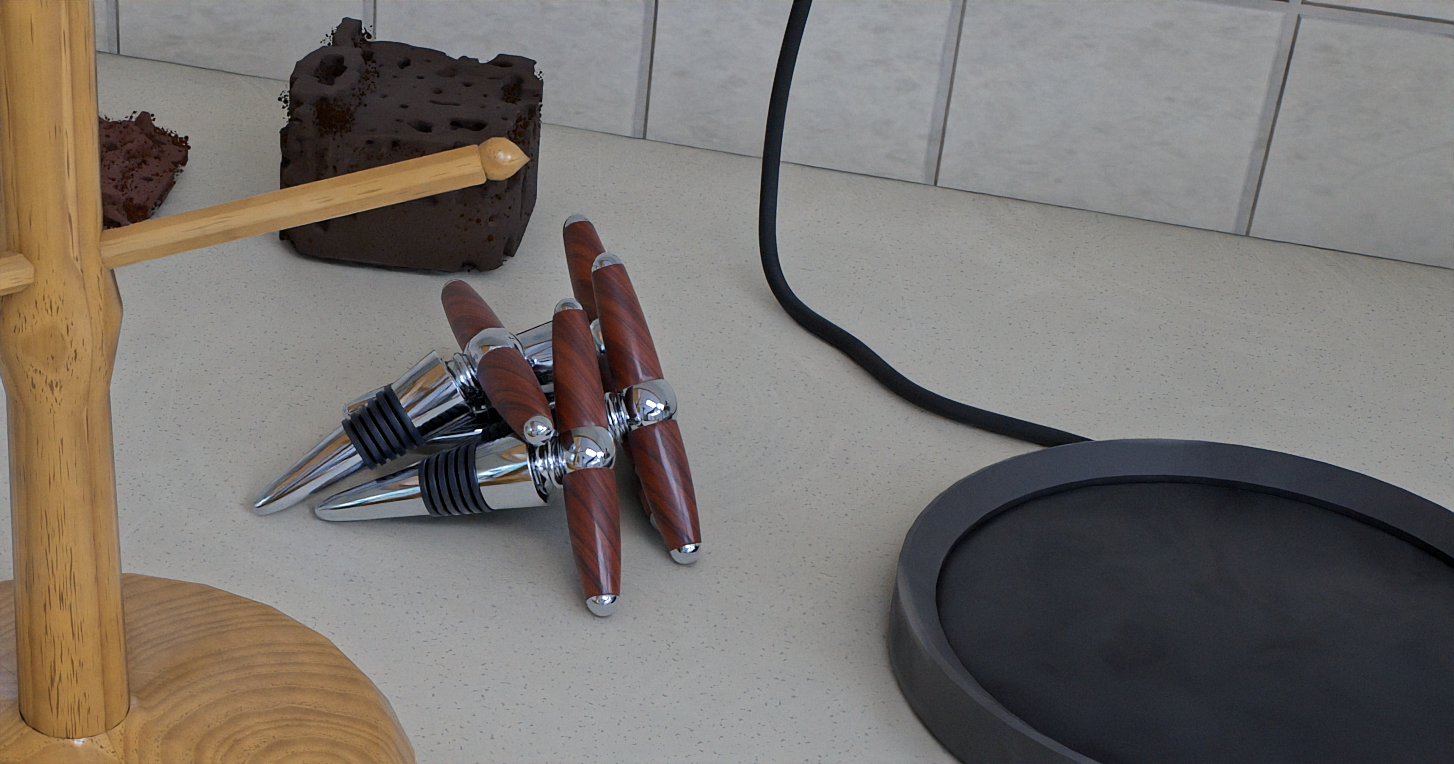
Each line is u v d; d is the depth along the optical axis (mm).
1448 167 893
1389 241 914
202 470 803
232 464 805
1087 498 759
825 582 752
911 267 913
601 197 959
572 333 749
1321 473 761
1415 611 711
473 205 887
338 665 686
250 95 1035
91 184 564
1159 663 691
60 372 581
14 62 542
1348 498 755
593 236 802
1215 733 666
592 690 709
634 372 756
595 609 734
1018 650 696
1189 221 937
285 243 929
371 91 909
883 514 782
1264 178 919
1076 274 909
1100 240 930
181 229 571
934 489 793
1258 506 755
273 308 889
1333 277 907
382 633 731
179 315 885
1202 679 686
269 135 1004
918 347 866
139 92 1038
